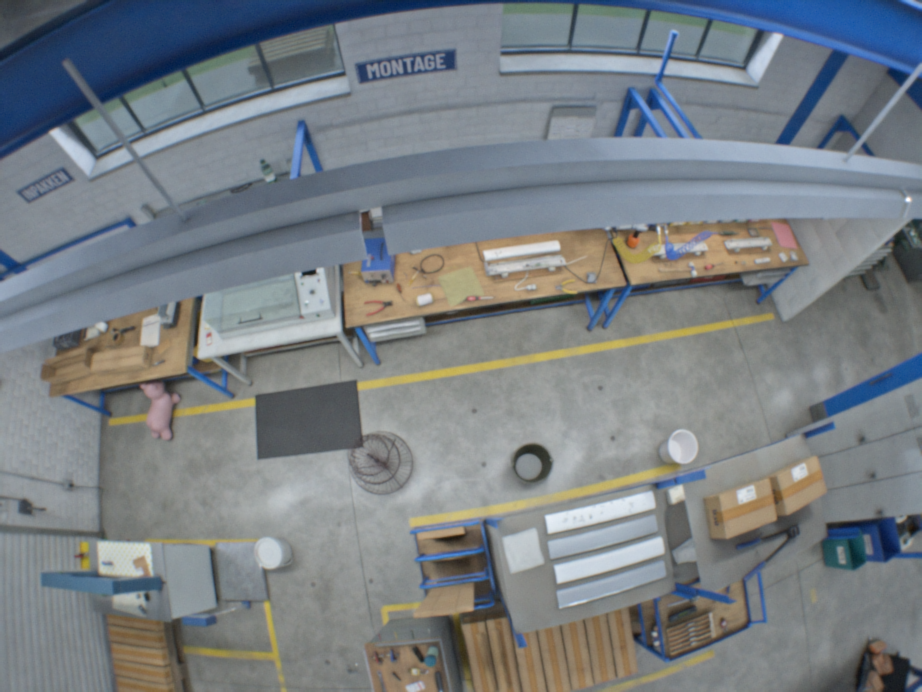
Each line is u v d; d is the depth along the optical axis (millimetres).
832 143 2613
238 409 3608
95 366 2715
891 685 2177
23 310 711
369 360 3780
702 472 1574
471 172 723
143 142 1933
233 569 2995
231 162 2203
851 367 3688
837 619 2697
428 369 3746
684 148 755
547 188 781
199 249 746
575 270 3062
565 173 756
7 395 2300
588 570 1843
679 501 2073
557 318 3916
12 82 382
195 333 3469
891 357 3722
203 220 696
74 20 338
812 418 3494
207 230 703
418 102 2147
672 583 1821
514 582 1860
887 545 2562
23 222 1921
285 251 748
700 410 3570
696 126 2502
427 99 2135
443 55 1874
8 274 2184
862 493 2385
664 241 3171
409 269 3073
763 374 3684
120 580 1894
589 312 3739
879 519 2607
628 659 2408
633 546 1883
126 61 455
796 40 1743
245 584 2952
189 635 2791
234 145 2096
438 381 3705
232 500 3296
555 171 748
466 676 2775
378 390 3678
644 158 737
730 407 3571
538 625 1774
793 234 3252
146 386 3243
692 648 2105
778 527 1657
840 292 4055
